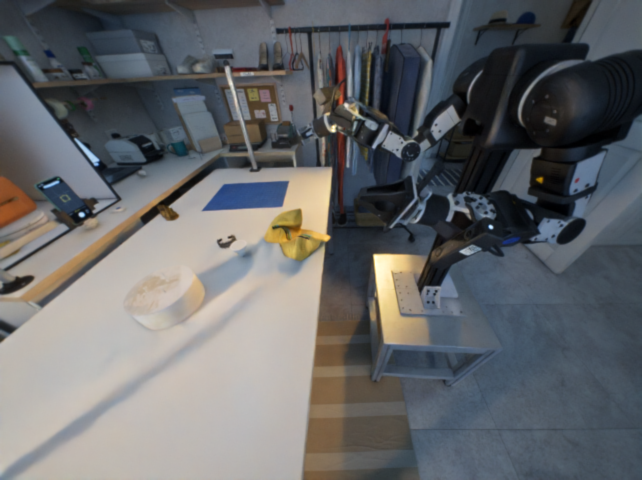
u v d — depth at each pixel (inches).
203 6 46.49
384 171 55.85
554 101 10.70
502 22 85.10
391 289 34.09
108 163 52.45
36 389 15.20
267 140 65.82
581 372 39.48
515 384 38.42
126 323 19.30
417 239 72.06
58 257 25.05
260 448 12.60
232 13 49.34
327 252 68.18
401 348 28.29
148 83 57.61
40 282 22.09
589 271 58.79
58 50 42.49
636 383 37.68
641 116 40.68
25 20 37.47
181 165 49.84
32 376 15.90
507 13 85.97
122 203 35.54
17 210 28.54
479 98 16.81
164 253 26.88
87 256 26.47
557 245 57.72
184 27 51.02
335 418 35.34
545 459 30.77
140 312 17.18
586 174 12.43
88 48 47.86
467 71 19.80
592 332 45.34
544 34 96.40
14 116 27.51
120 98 55.36
